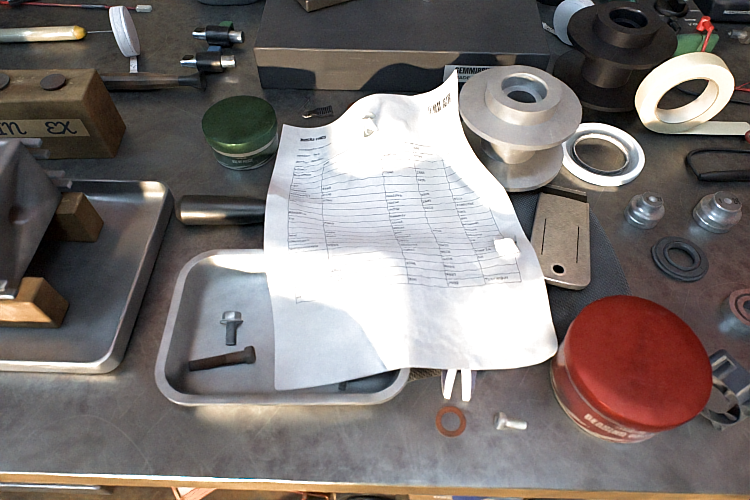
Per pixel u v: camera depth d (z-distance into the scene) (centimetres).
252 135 45.3
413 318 35.7
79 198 40.0
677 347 32.1
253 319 38.5
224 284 40.1
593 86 51.9
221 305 39.2
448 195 46.0
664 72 45.6
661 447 33.6
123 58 57.7
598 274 41.3
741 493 32.1
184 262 41.8
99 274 40.7
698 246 42.5
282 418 34.6
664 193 46.5
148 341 37.7
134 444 33.5
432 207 45.1
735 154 49.5
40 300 35.5
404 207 44.7
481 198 45.2
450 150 46.4
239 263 39.2
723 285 40.9
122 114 52.2
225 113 46.9
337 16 53.9
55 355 36.7
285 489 35.0
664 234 43.8
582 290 40.4
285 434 34.0
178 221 44.2
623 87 51.9
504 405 35.2
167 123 51.5
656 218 43.0
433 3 55.5
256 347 37.2
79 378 36.1
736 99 53.8
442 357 35.0
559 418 34.7
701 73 44.8
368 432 34.1
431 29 52.7
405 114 47.1
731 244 43.3
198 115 52.2
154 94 54.1
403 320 35.5
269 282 38.4
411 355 34.1
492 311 37.6
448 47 50.9
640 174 47.9
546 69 57.0
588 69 51.8
